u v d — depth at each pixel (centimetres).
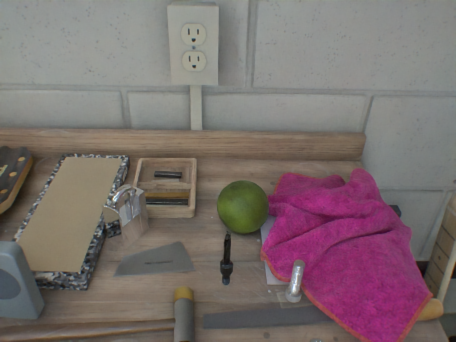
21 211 59.7
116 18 59.7
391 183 79.7
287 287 48.7
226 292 49.4
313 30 61.5
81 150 69.7
